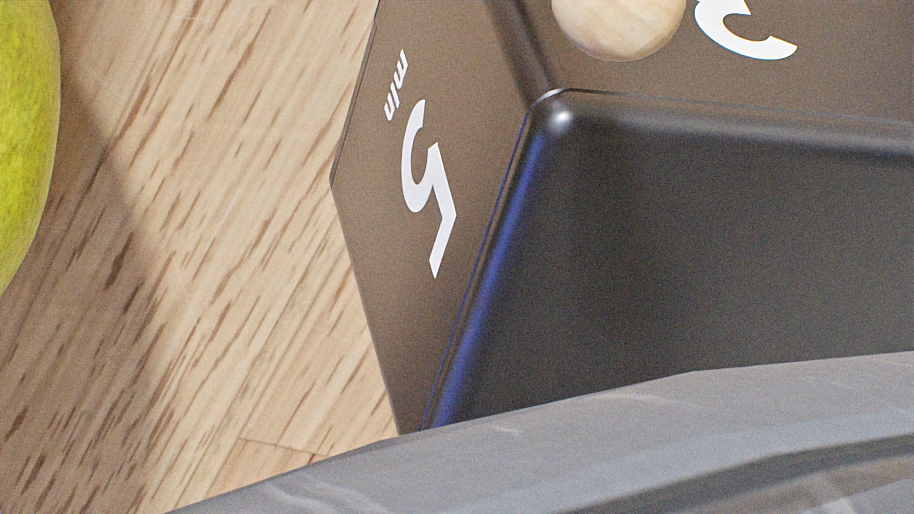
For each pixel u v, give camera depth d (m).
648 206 0.286
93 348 0.373
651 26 0.214
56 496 0.392
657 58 0.289
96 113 0.344
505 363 0.298
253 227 0.364
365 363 0.387
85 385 0.377
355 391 0.390
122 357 0.375
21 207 0.287
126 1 0.332
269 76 0.346
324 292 0.375
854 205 0.293
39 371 0.373
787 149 0.285
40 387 0.376
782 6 0.307
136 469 0.391
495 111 0.290
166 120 0.347
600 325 0.297
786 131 0.285
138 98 0.344
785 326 0.304
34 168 0.288
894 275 0.302
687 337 0.301
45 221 0.354
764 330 0.304
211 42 0.340
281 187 0.360
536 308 0.293
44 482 0.389
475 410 0.302
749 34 0.299
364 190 0.340
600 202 0.284
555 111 0.276
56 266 0.360
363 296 0.337
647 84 0.284
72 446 0.385
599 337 0.298
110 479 0.392
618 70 0.285
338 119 0.354
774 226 0.292
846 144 0.287
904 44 0.308
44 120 0.288
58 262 0.360
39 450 0.384
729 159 0.284
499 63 0.290
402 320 0.320
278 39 0.342
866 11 0.312
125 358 0.375
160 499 0.397
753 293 0.299
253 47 0.342
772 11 0.305
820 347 0.308
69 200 0.353
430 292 0.309
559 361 0.300
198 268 0.367
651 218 0.287
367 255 0.337
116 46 0.337
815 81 0.295
